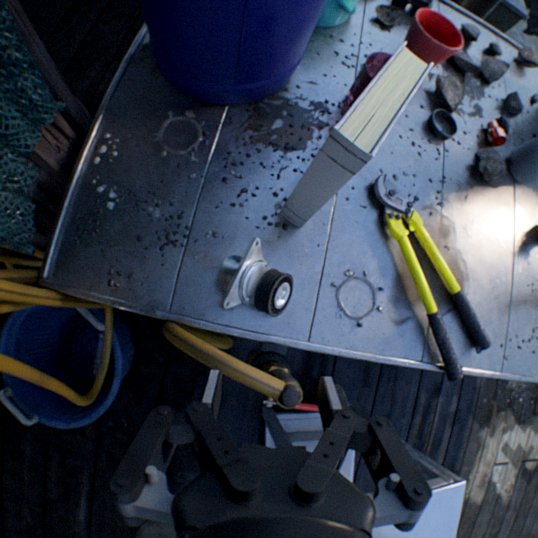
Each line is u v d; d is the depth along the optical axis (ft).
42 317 3.218
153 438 0.433
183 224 1.411
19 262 2.306
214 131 1.485
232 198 1.467
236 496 0.346
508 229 1.793
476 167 1.793
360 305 1.530
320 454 0.422
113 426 3.857
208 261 1.415
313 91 1.618
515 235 1.802
